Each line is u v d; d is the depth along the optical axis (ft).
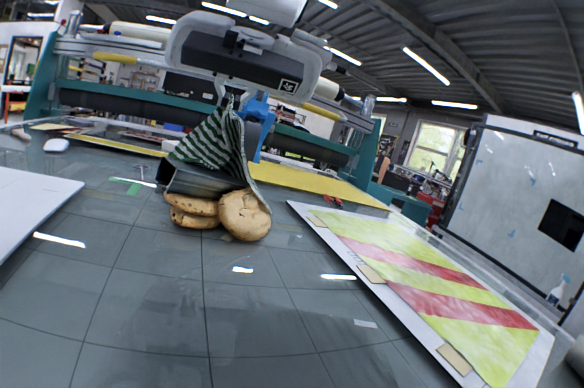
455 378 0.595
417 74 17.603
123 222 1.019
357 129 4.364
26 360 0.310
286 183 2.631
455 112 18.976
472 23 7.780
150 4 15.229
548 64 6.716
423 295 1.111
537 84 8.655
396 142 27.457
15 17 12.745
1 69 9.917
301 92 1.005
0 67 9.803
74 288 0.574
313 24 15.998
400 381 0.620
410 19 9.517
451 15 8.122
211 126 1.131
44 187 0.911
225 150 1.228
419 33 10.013
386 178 26.013
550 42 5.239
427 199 14.513
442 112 20.414
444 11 8.198
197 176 1.029
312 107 3.512
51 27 10.557
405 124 26.579
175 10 14.763
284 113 17.589
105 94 2.838
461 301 1.144
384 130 29.746
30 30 9.847
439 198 14.463
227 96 1.060
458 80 15.058
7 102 8.138
